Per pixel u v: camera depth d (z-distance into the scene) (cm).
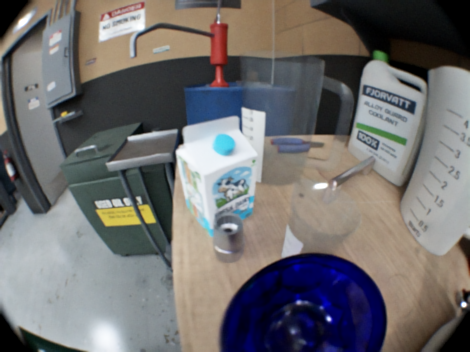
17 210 100.4
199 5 69.9
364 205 21.1
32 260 60.3
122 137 74.7
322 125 73.8
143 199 74.3
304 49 69.1
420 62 17.4
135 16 62.1
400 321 5.7
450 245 7.4
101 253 96.2
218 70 61.3
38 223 99.3
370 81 24.6
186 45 86.3
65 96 67.8
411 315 5.5
